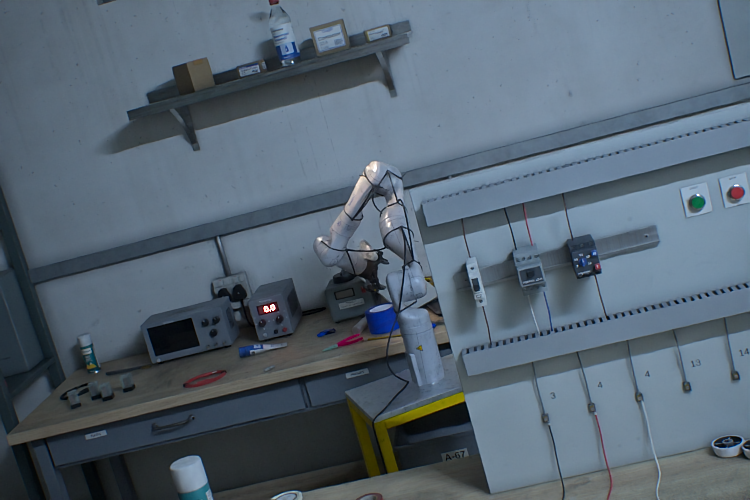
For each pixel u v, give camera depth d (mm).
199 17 4053
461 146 4064
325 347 3684
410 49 4008
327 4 4002
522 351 2072
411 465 3836
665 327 2038
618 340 2051
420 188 2068
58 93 4159
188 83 3863
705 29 3902
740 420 2105
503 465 2166
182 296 4281
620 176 1989
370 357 3526
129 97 4138
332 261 3542
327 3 4001
